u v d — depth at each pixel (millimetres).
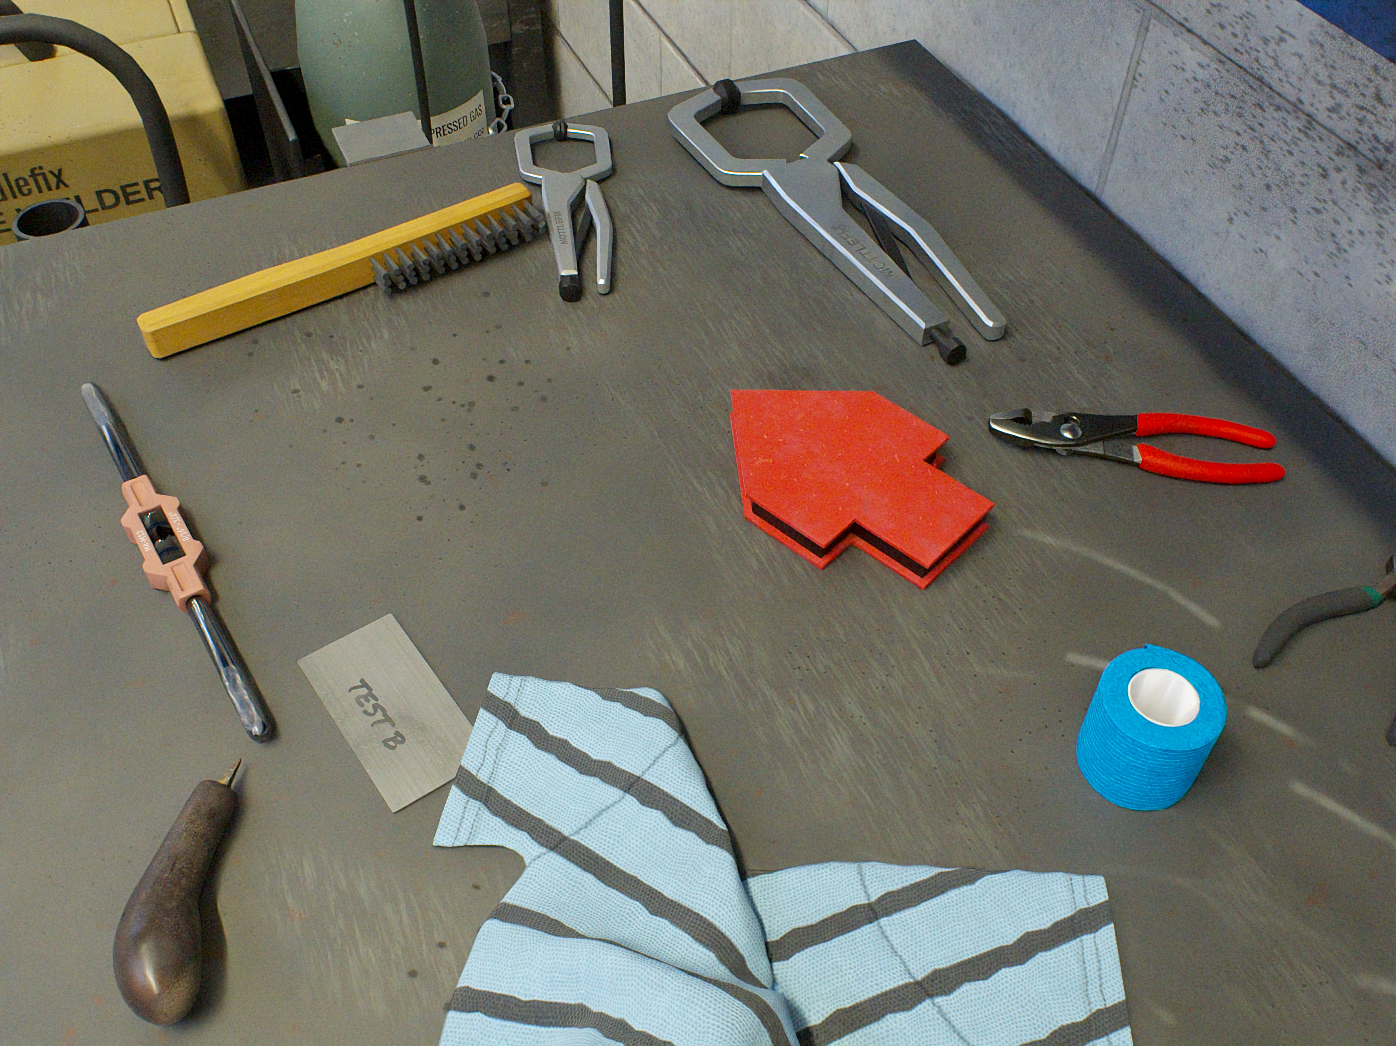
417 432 738
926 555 651
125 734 604
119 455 708
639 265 840
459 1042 508
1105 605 656
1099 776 578
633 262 842
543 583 665
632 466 720
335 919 545
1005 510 699
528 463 722
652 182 902
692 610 653
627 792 570
